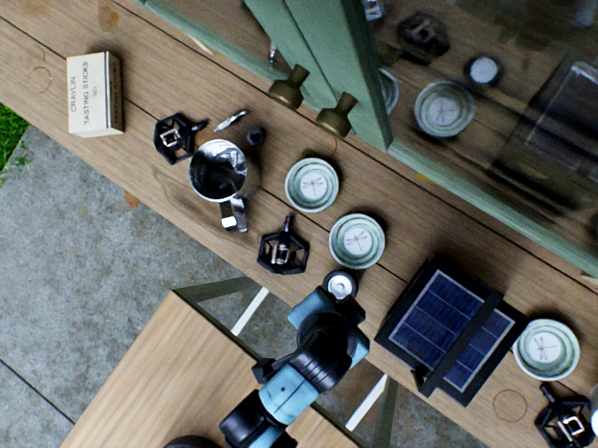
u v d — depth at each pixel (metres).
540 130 0.383
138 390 1.002
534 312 0.884
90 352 2.012
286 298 0.981
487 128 0.399
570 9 0.382
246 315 1.742
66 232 2.060
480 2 0.396
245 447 0.545
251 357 0.956
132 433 1.000
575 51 0.380
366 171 0.959
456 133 0.637
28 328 2.078
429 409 1.725
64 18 1.118
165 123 1.055
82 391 2.012
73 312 2.037
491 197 0.616
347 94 0.449
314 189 0.970
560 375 0.851
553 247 0.599
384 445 0.984
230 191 1.007
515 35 0.390
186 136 1.024
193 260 1.935
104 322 2.005
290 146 0.993
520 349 0.875
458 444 1.700
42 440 2.041
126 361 1.010
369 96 0.415
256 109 1.012
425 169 0.634
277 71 0.682
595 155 0.370
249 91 1.017
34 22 1.135
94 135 1.075
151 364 0.998
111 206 2.022
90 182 2.047
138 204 1.996
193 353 0.980
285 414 0.541
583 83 0.378
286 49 0.431
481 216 0.910
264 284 0.992
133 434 1.000
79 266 2.040
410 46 0.396
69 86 1.049
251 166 0.943
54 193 2.081
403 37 0.408
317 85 0.503
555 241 0.598
